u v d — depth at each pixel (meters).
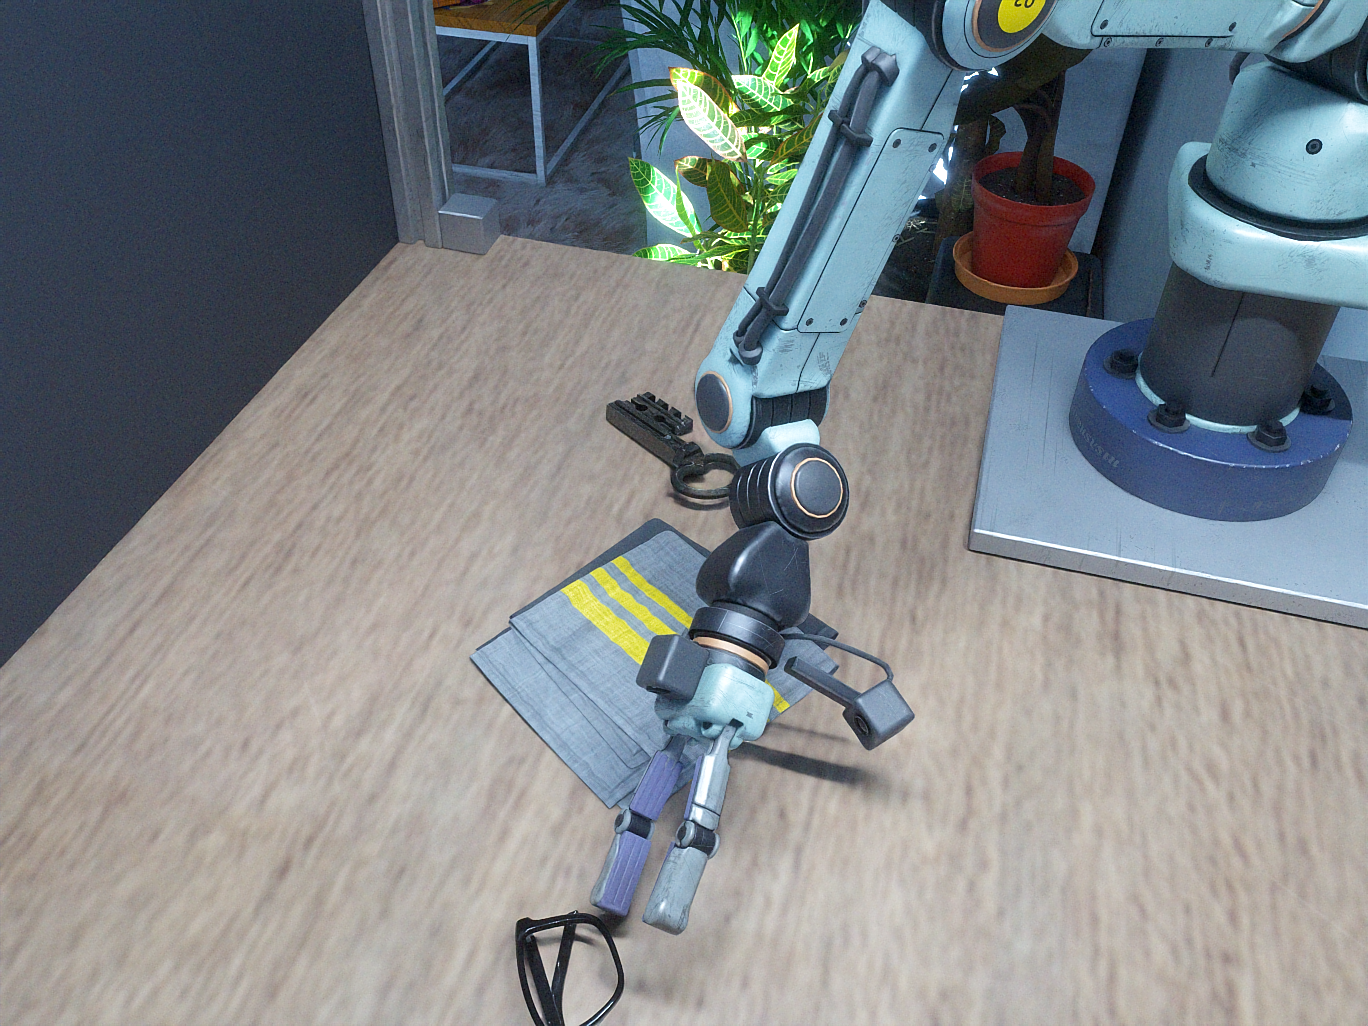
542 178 2.921
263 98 0.814
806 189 0.534
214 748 0.642
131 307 0.726
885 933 0.569
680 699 0.562
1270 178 0.660
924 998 0.546
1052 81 1.635
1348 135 0.633
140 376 0.747
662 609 0.712
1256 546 0.746
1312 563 0.736
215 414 0.832
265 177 0.834
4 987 0.542
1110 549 0.742
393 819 0.611
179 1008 0.536
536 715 0.658
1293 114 0.652
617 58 3.521
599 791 0.623
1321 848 0.608
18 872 0.585
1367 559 0.739
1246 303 0.704
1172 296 0.747
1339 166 0.641
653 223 2.648
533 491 0.802
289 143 0.854
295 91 0.849
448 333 0.941
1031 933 0.570
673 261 1.739
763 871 0.592
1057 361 0.893
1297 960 0.563
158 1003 0.538
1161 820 0.619
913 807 0.622
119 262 0.708
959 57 0.473
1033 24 0.472
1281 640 0.714
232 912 0.571
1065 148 2.298
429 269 1.012
